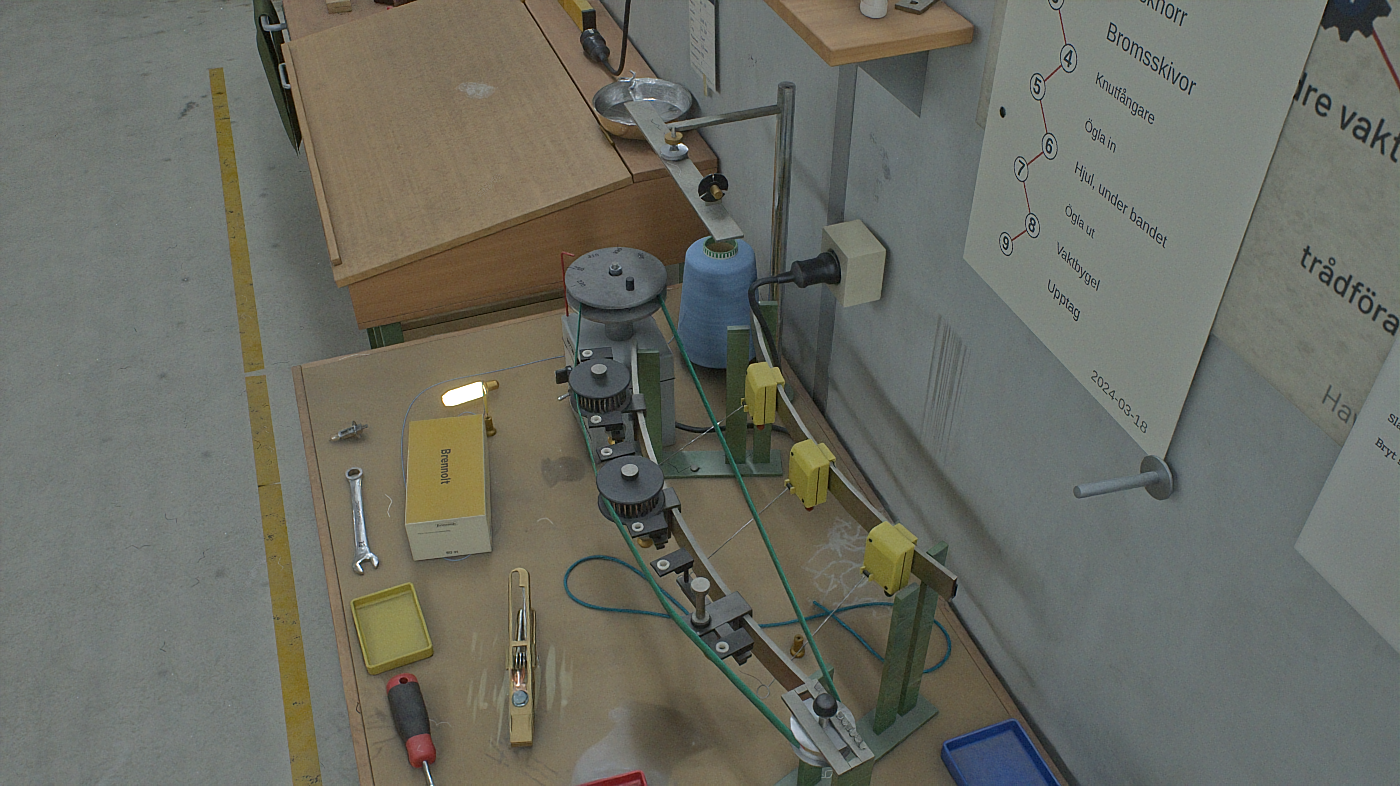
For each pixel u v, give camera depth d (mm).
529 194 1696
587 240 1734
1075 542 1053
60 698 2260
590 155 1743
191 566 2509
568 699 1222
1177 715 965
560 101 1870
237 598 2444
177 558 2526
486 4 2167
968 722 1202
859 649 1270
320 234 3471
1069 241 939
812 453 1119
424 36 2116
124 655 2336
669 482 1460
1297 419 763
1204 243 793
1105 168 875
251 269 3336
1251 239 755
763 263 1665
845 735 917
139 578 2484
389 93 1985
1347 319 696
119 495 2667
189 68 4294
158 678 2295
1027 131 959
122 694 2267
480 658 1261
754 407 1212
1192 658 928
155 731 2206
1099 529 1011
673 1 1776
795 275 1268
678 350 1657
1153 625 968
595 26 2035
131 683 2286
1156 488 902
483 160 1783
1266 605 832
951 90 1075
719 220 1118
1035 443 1078
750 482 1461
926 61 1085
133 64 4319
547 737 1188
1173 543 917
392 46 2109
